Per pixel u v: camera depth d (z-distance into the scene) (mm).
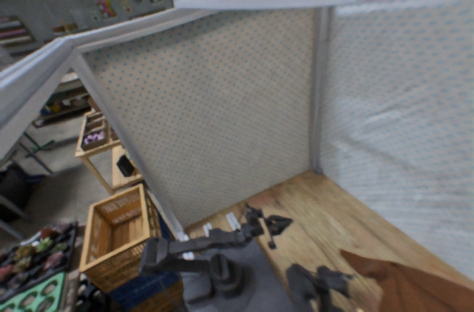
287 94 1110
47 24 6556
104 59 780
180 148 1050
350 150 1124
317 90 1114
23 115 289
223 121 1058
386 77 838
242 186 1331
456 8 642
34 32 6554
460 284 900
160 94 895
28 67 371
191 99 949
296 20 946
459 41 656
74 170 3737
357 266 980
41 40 6665
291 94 1119
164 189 1138
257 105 1080
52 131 5295
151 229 1490
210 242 791
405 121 840
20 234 2747
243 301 925
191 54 863
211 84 947
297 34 976
